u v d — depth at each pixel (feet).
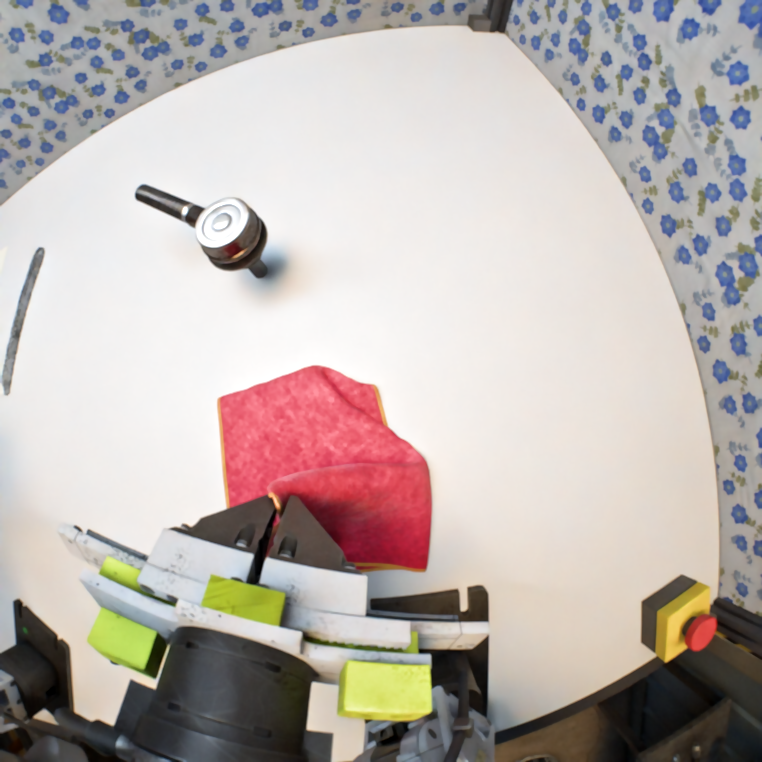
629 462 0.974
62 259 1.125
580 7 0.728
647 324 1.028
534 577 0.939
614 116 0.946
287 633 0.323
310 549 0.496
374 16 1.153
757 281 0.628
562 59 1.013
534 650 0.901
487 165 1.112
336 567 0.466
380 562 0.938
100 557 0.382
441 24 1.246
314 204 1.102
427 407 1.013
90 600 0.940
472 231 1.077
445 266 1.063
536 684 0.878
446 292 1.053
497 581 0.943
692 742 1.383
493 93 1.168
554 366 1.019
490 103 1.158
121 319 1.073
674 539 0.928
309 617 0.376
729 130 0.514
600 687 0.856
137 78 1.059
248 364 1.040
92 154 1.207
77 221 1.148
